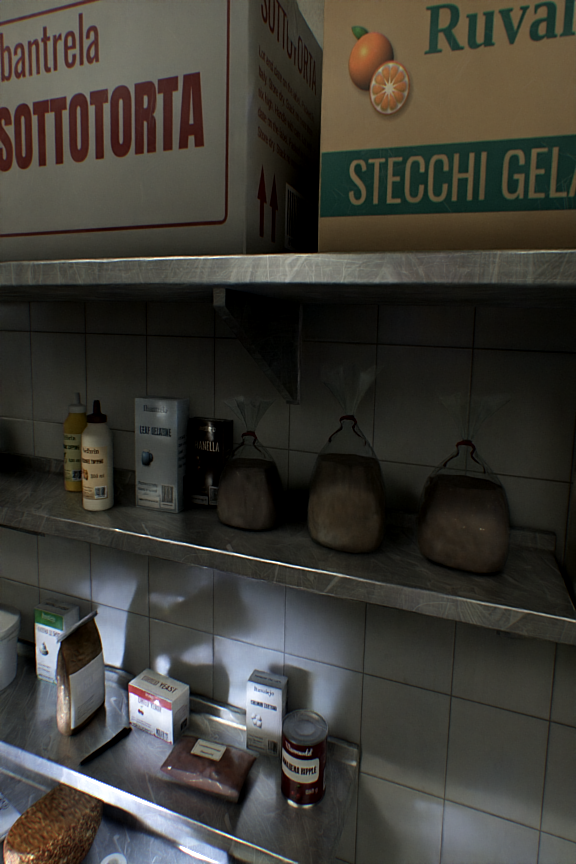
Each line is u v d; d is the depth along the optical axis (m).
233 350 1.247
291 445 1.218
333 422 1.177
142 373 1.345
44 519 1.132
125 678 1.438
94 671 1.314
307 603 1.244
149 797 1.108
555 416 1.015
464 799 1.156
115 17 0.823
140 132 0.827
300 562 0.941
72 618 1.436
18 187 0.931
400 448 1.129
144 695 1.276
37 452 1.501
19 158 0.924
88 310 1.386
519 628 0.805
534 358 1.018
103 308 1.368
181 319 1.288
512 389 1.038
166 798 1.107
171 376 1.315
